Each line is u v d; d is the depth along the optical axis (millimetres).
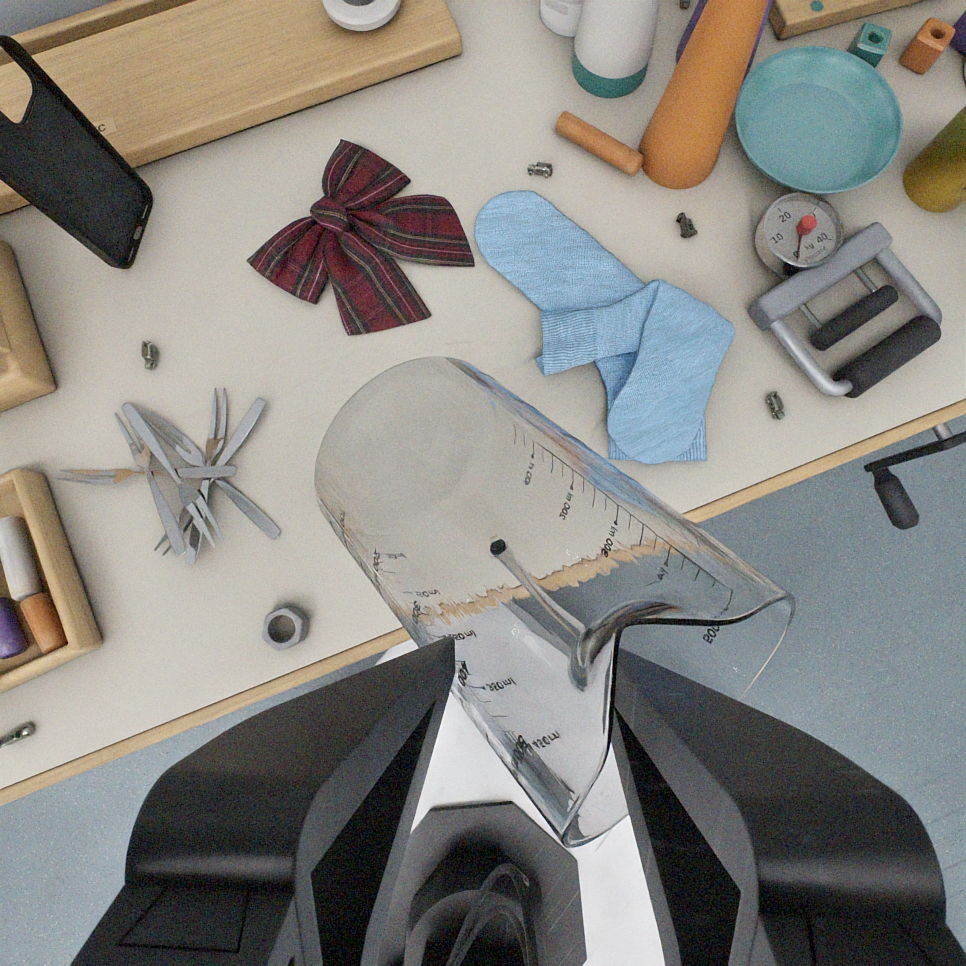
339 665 459
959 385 492
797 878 60
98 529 479
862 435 485
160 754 1167
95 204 476
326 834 70
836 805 64
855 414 488
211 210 528
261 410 487
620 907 573
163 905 62
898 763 1148
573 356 476
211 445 486
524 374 498
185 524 477
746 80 515
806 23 536
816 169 522
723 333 471
